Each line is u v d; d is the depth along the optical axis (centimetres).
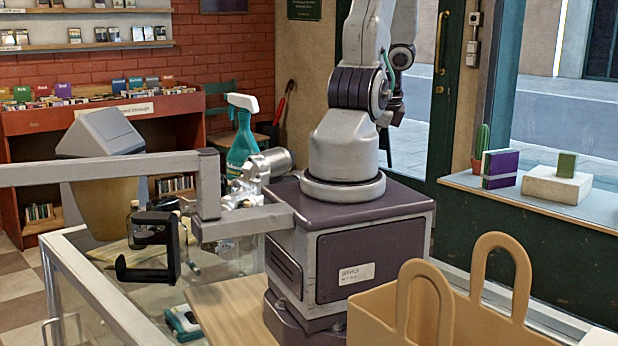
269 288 88.6
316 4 422.5
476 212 284.7
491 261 282.9
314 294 74.1
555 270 256.9
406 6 94.3
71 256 120.0
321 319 76.3
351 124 76.8
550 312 97.3
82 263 111.9
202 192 68.5
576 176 270.2
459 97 339.3
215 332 84.8
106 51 384.2
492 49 314.6
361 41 79.7
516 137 633.2
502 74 319.8
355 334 57.7
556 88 1001.7
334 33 413.3
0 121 315.2
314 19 427.2
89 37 373.5
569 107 819.0
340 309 76.7
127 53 393.6
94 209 114.9
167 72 416.0
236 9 440.0
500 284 281.2
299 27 442.7
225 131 460.1
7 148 317.4
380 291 61.0
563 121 721.2
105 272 311.9
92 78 382.5
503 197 271.4
